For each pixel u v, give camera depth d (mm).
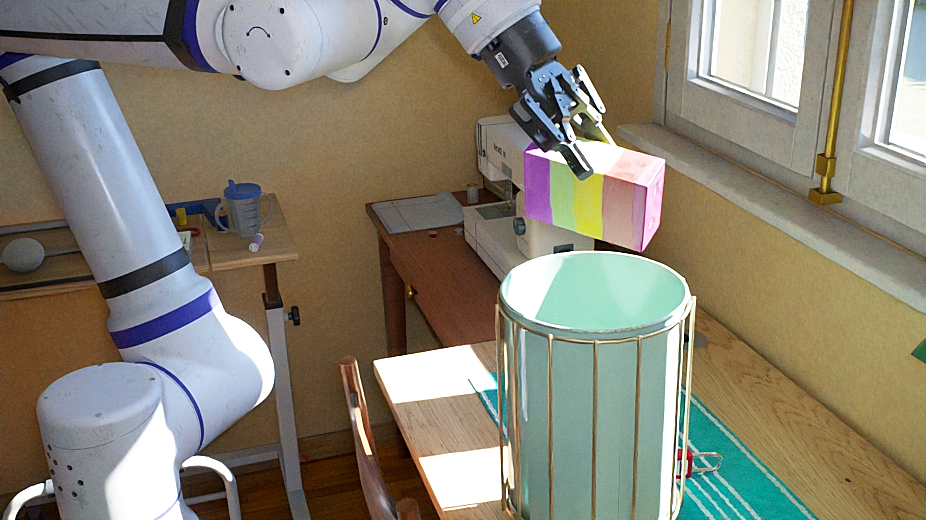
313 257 2444
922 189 1198
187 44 944
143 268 1317
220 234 2069
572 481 1036
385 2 987
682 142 1749
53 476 1229
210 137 2254
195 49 945
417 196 2467
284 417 2291
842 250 1271
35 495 1729
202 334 1347
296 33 872
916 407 1288
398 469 2607
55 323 2308
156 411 1233
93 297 2312
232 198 1995
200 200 2197
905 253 1255
